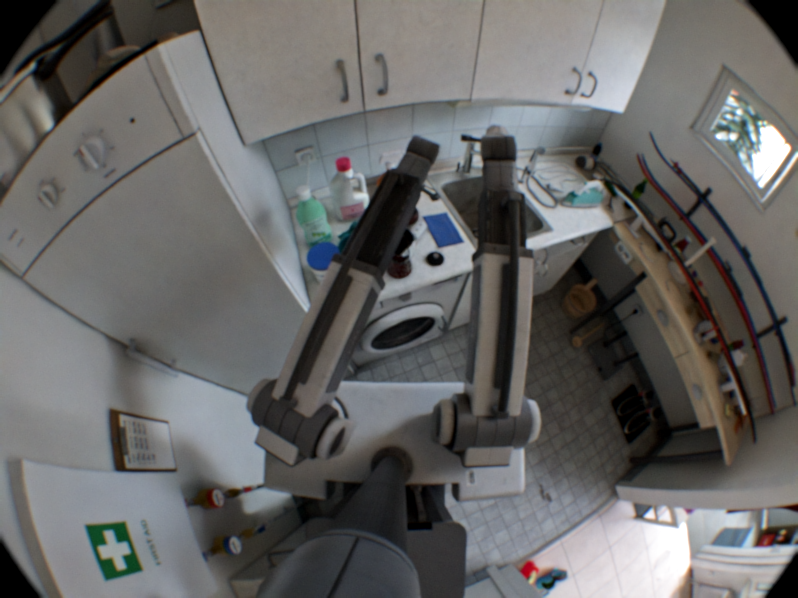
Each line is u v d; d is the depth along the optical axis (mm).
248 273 577
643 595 736
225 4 218
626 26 368
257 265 569
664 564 840
